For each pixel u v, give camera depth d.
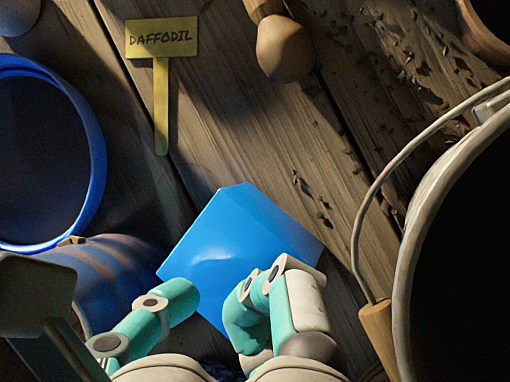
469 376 0.271
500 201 0.315
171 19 0.376
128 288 0.311
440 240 0.327
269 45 0.320
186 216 0.388
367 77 0.347
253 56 0.365
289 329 0.159
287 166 0.365
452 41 0.332
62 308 0.114
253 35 0.364
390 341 0.238
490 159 0.316
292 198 0.366
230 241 0.301
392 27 0.341
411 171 0.345
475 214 0.313
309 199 0.363
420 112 0.341
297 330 0.157
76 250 0.312
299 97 0.359
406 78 0.339
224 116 0.374
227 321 0.259
